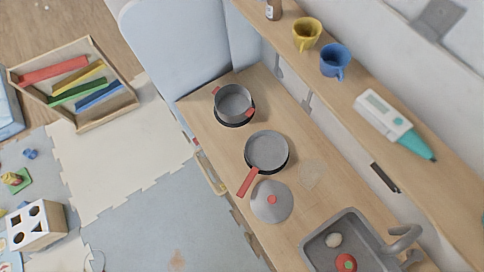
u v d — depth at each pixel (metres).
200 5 0.574
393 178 0.364
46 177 1.252
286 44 0.465
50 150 1.308
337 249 0.638
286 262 0.586
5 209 1.201
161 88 0.713
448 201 0.343
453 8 0.290
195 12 0.582
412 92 0.377
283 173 0.669
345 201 0.631
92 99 1.287
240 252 1.066
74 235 1.135
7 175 1.180
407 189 0.352
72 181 1.235
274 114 0.737
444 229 0.330
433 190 0.349
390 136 0.372
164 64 0.651
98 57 1.157
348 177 0.654
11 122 1.307
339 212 0.618
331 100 0.414
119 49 1.560
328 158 0.677
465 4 0.280
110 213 1.163
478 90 0.295
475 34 0.287
